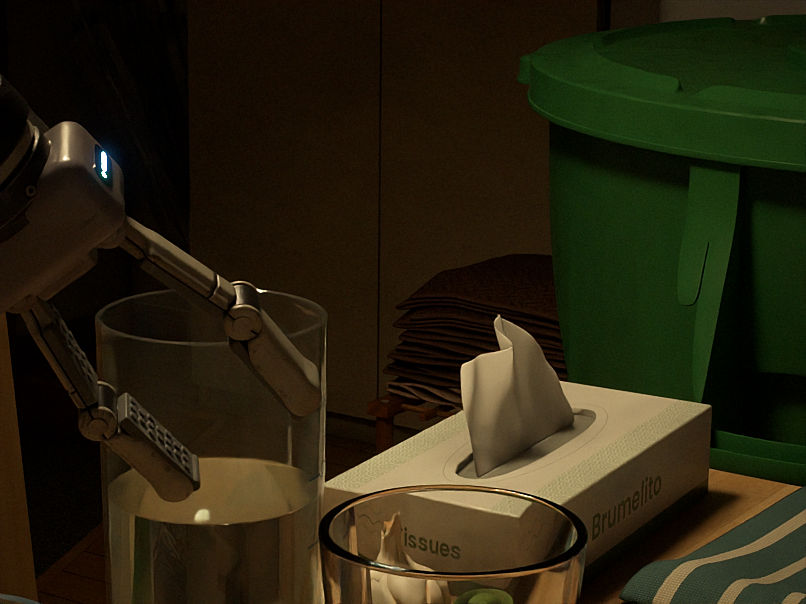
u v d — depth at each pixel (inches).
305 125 139.66
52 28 156.78
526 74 75.46
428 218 135.86
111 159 25.46
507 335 45.21
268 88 140.71
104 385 26.87
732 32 78.97
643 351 65.61
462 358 108.24
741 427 63.91
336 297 141.01
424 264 136.71
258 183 142.68
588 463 43.32
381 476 42.36
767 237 61.51
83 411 26.45
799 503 46.87
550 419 45.71
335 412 142.92
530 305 107.10
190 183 145.84
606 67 67.70
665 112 62.25
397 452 43.85
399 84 135.08
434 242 135.97
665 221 63.88
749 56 72.45
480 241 134.08
